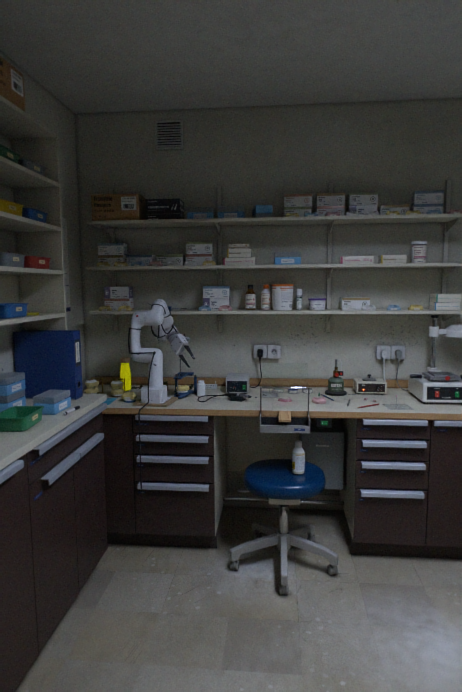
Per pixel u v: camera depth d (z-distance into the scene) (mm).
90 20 1966
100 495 2413
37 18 1948
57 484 1939
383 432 2474
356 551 2637
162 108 2941
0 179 2129
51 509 1888
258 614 2163
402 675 1818
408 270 2944
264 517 3072
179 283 3085
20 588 1662
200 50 2222
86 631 2062
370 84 2609
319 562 2567
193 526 2634
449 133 2829
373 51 2241
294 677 1812
